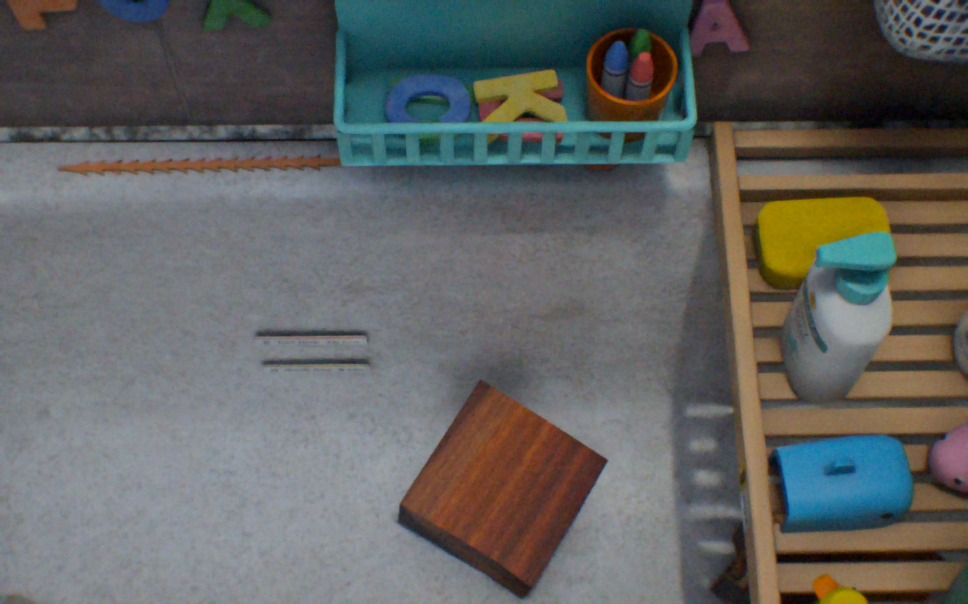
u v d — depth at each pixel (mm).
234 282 1302
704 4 1035
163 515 1468
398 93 1061
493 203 1189
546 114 1053
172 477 1485
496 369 1463
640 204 1192
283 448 1497
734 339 1083
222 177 1180
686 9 1024
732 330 1088
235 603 1431
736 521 1465
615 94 1037
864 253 920
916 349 1101
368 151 1059
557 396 1502
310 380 1475
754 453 1042
